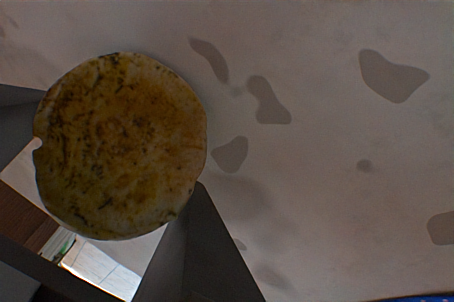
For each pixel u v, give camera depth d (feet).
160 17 0.326
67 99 0.334
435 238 0.392
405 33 0.260
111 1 0.331
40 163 0.302
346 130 0.340
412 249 0.418
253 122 0.373
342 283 0.519
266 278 0.581
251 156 0.407
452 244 0.389
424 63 0.270
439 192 0.348
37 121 0.308
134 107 0.364
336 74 0.305
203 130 0.365
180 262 0.230
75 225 0.319
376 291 0.505
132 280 8.380
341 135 0.346
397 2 0.247
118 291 9.388
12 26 0.397
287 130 0.365
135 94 0.362
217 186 0.462
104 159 0.353
